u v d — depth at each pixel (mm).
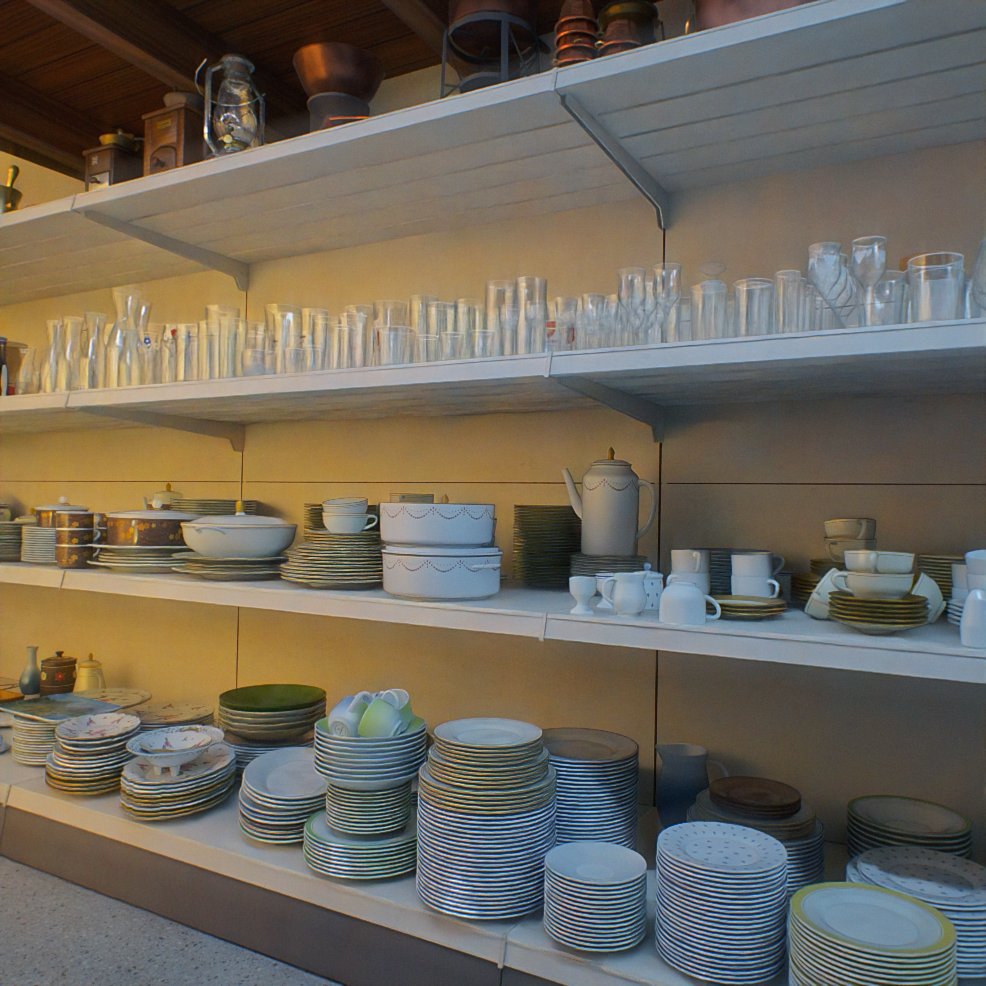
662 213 1938
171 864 1719
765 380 1530
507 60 1594
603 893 1266
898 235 1728
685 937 1224
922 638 1249
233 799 1942
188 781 1802
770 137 1658
